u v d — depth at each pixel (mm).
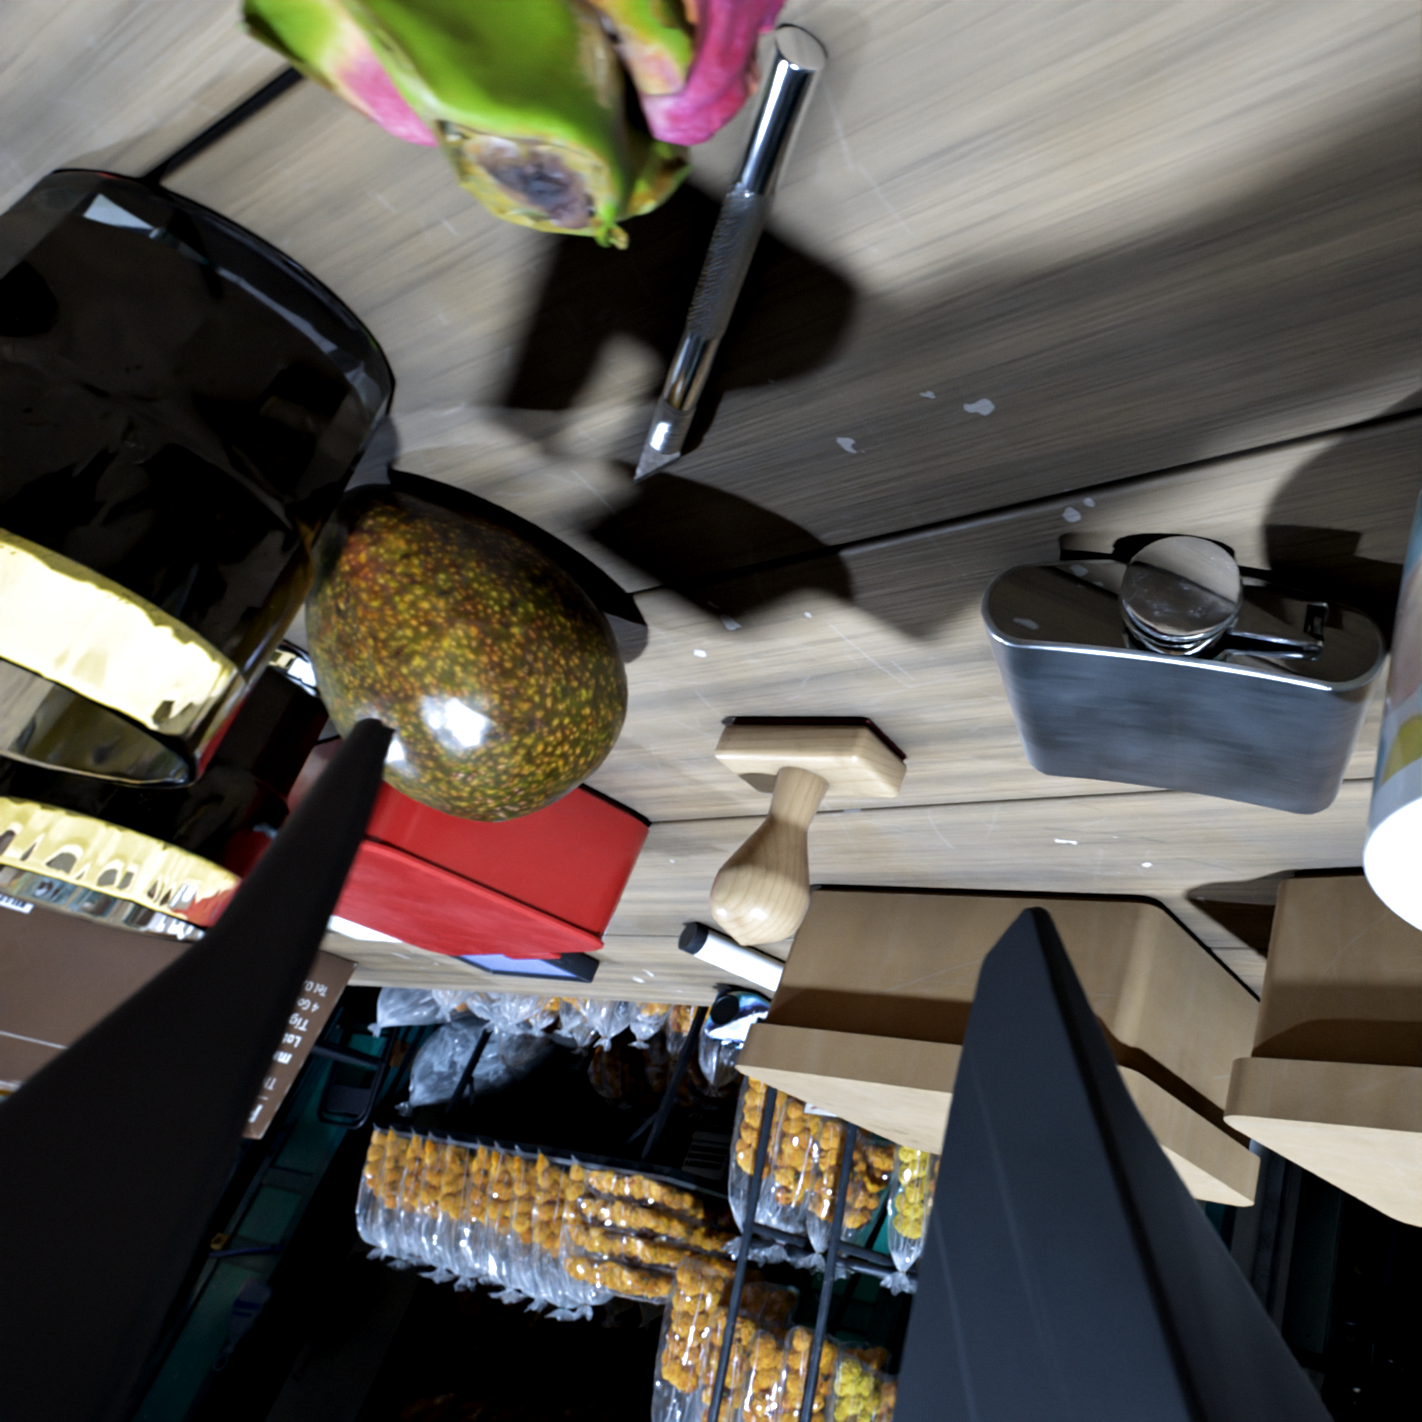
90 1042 83
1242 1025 566
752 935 399
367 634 318
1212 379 242
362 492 335
